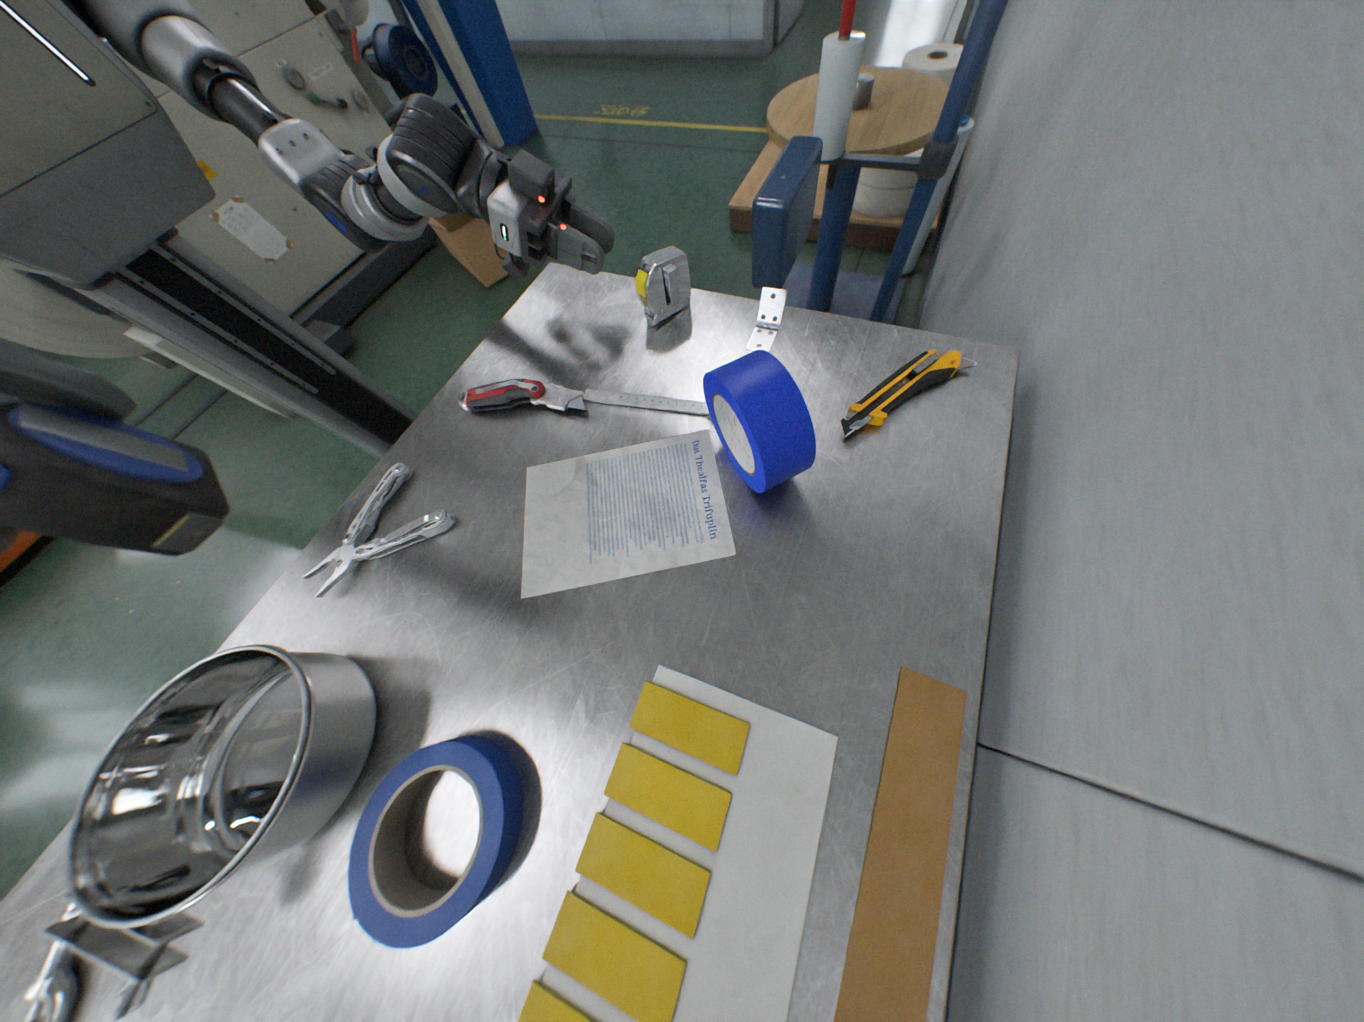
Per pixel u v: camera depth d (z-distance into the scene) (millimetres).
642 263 427
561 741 292
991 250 771
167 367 1950
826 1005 219
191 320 653
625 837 258
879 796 256
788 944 229
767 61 2844
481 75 2337
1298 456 165
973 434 369
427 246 2164
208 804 294
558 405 424
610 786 271
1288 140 218
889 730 272
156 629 1316
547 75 3194
